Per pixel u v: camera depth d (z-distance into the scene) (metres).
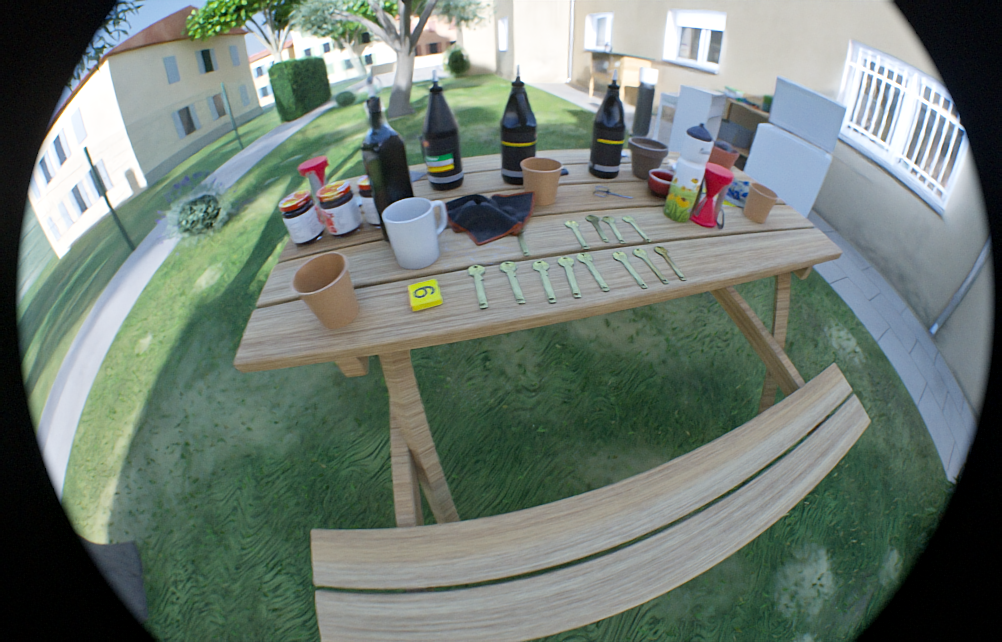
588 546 0.427
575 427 1.034
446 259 0.524
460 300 0.454
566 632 0.543
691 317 1.374
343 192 0.531
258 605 0.482
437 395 1.138
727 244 0.556
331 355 0.399
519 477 0.910
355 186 0.782
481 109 4.714
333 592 0.345
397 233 0.451
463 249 0.543
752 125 2.919
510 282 0.476
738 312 0.870
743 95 2.816
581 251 0.546
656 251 0.529
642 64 4.371
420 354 1.273
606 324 1.365
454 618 0.337
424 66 20.673
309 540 0.709
